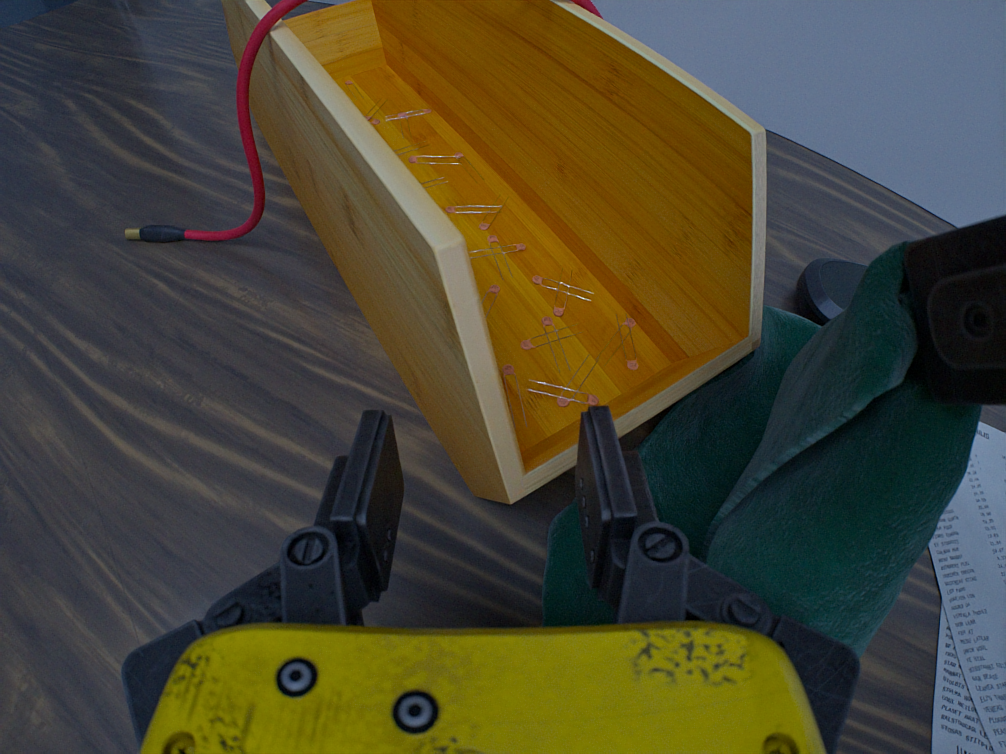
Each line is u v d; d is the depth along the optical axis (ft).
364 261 0.659
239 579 0.650
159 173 1.069
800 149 1.234
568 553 0.648
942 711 0.578
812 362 0.414
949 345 0.250
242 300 0.887
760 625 0.303
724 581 0.336
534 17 0.707
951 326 0.246
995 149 0.957
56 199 1.028
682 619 0.296
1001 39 0.819
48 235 0.965
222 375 0.808
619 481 0.383
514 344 0.835
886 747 0.557
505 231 0.961
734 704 0.209
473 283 0.421
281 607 0.323
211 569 0.652
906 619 0.650
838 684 0.270
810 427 0.326
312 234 0.974
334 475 0.427
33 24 1.576
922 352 0.320
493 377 0.471
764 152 0.529
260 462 0.738
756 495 0.417
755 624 0.304
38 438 0.722
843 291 0.863
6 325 0.835
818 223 1.081
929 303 0.258
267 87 0.787
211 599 0.631
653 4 1.150
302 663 0.228
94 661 0.565
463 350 0.444
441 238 0.398
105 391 0.778
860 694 0.596
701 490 0.730
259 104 0.977
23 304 0.863
